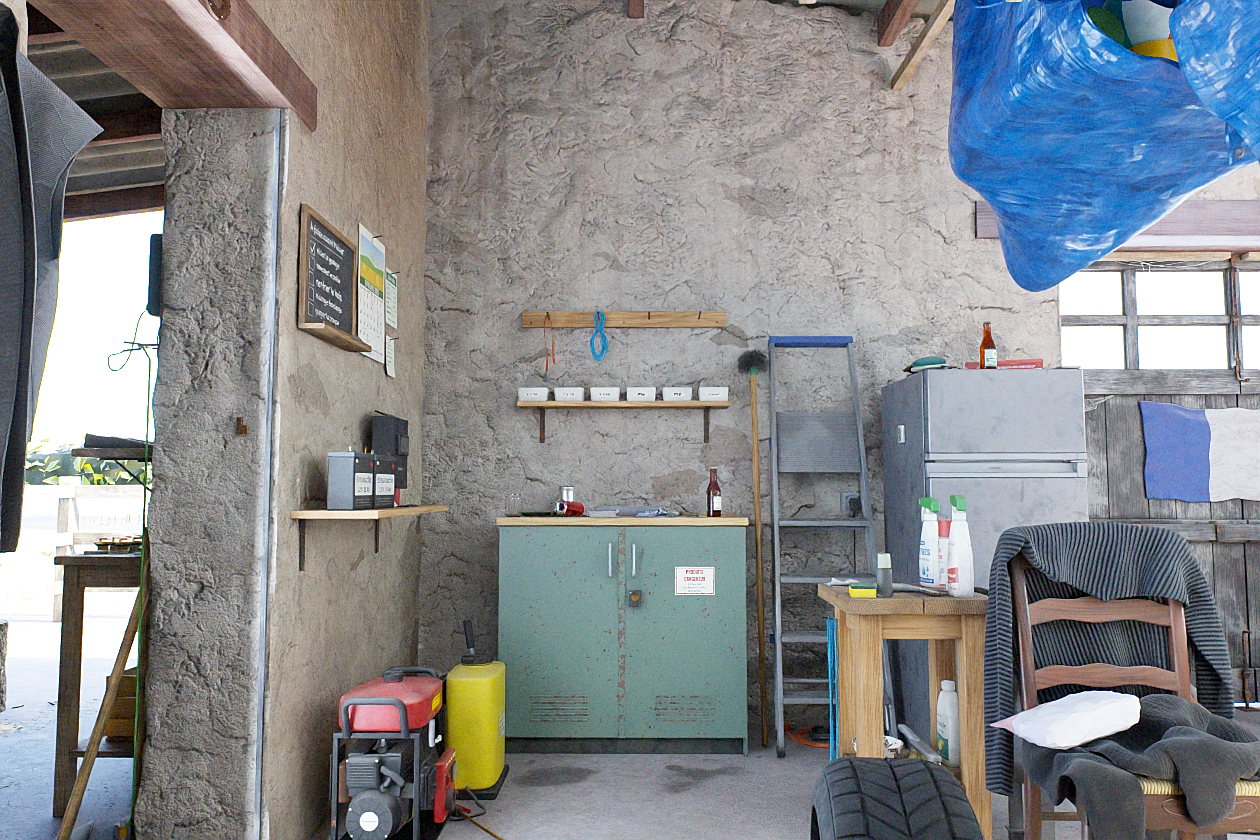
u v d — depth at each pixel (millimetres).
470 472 3914
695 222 3979
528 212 3995
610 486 3903
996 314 3938
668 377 3944
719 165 4003
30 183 1172
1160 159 2229
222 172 2424
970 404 3138
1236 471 4185
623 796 2931
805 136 4001
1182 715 1834
